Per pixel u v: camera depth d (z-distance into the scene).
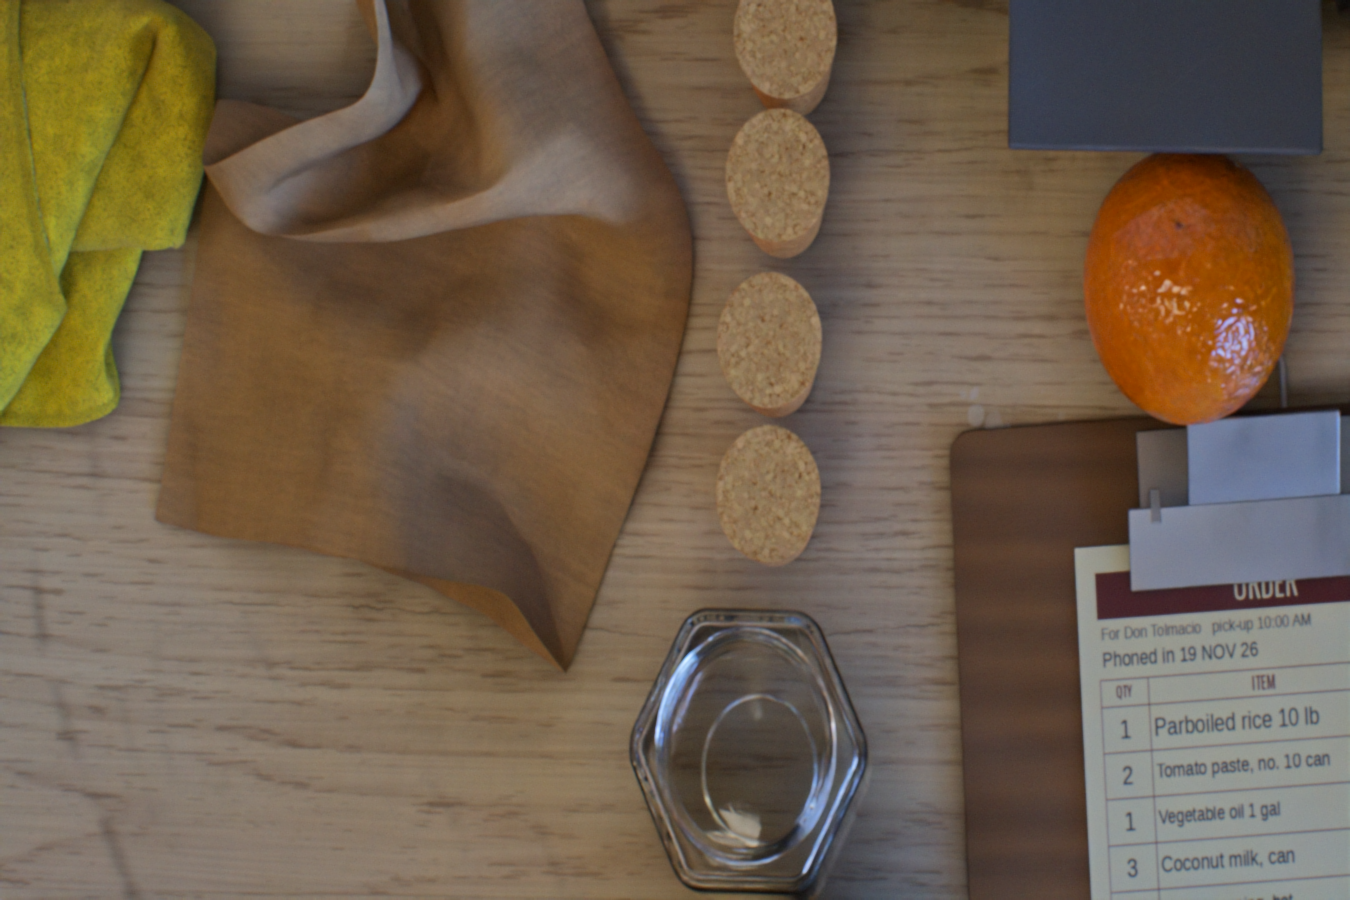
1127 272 1.161
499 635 1.214
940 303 1.230
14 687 1.212
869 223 1.235
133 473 1.223
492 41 1.203
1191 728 1.204
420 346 1.200
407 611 1.215
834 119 1.240
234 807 1.206
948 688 1.211
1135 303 1.160
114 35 1.207
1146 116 1.162
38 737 1.209
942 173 1.237
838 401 1.225
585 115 1.210
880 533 1.219
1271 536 1.207
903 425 1.224
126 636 1.214
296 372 1.214
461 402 1.201
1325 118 1.240
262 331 1.222
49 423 1.221
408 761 1.208
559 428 1.208
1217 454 1.198
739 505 1.174
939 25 1.245
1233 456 1.199
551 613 1.206
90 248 1.217
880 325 1.229
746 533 1.173
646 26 1.245
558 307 1.218
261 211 1.191
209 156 1.185
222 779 1.207
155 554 1.218
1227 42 1.165
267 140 1.163
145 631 1.215
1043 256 1.233
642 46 1.244
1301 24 1.166
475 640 1.214
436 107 1.235
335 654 1.213
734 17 1.246
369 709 1.210
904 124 1.240
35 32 1.221
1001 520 1.216
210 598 1.216
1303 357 1.227
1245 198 1.167
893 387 1.226
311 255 1.222
